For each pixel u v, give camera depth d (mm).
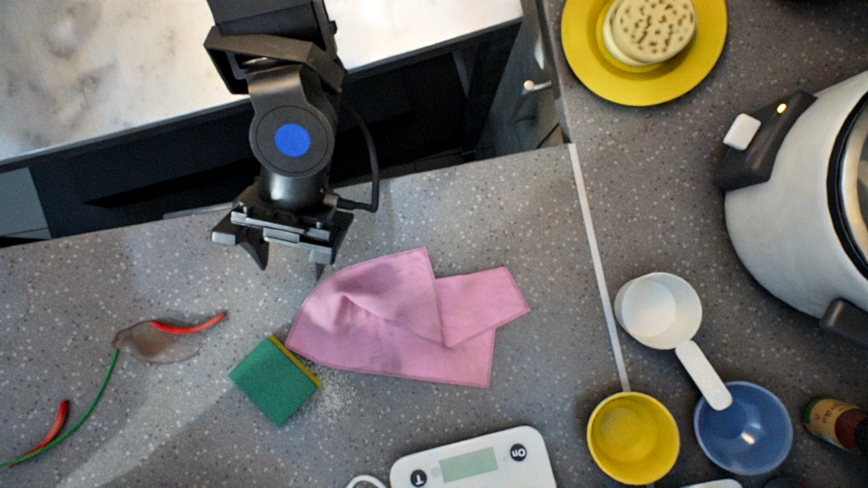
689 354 633
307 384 654
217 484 672
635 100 678
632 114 694
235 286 683
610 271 685
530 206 689
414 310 668
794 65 697
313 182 508
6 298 682
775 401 639
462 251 686
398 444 674
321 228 503
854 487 674
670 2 659
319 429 675
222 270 684
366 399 677
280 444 674
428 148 1401
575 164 690
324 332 675
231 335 680
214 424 675
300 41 450
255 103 409
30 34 722
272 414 652
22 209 1598
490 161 691
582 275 685
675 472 674
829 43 699
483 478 655
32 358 679
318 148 426
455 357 678
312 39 464
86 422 675
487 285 678
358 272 681
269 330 680
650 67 691
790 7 701
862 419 600
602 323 682
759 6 701
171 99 719
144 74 720
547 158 691
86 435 674
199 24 723
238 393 677
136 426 675
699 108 695
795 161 553
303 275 684
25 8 723
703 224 688
